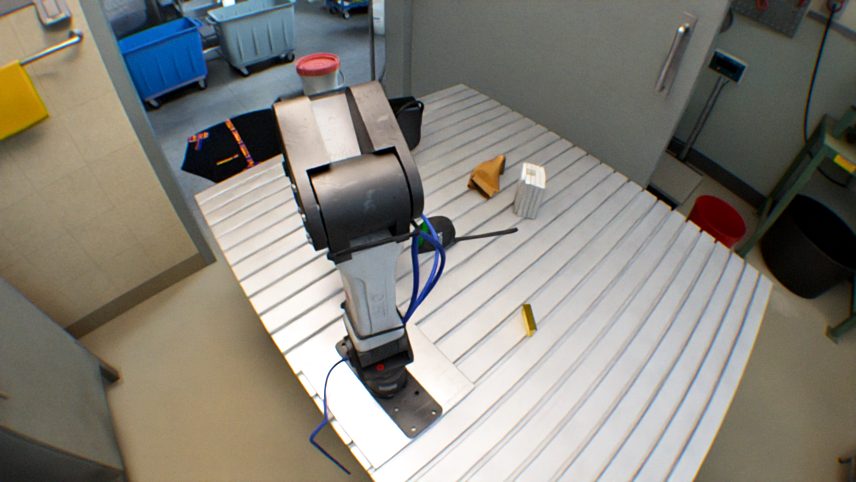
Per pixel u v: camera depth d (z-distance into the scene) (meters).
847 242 1.535
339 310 0.667
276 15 2.687
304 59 2.532
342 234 0.275
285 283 0.698
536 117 1.281
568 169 0.988
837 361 1.326
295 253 0.749
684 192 1.983
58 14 0.644
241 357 1.303
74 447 0.663
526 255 0.777
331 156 0.314
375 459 0.490
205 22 4.251
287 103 0.272
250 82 2.839
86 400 0.834
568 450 0.516
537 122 1.289
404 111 0.898
